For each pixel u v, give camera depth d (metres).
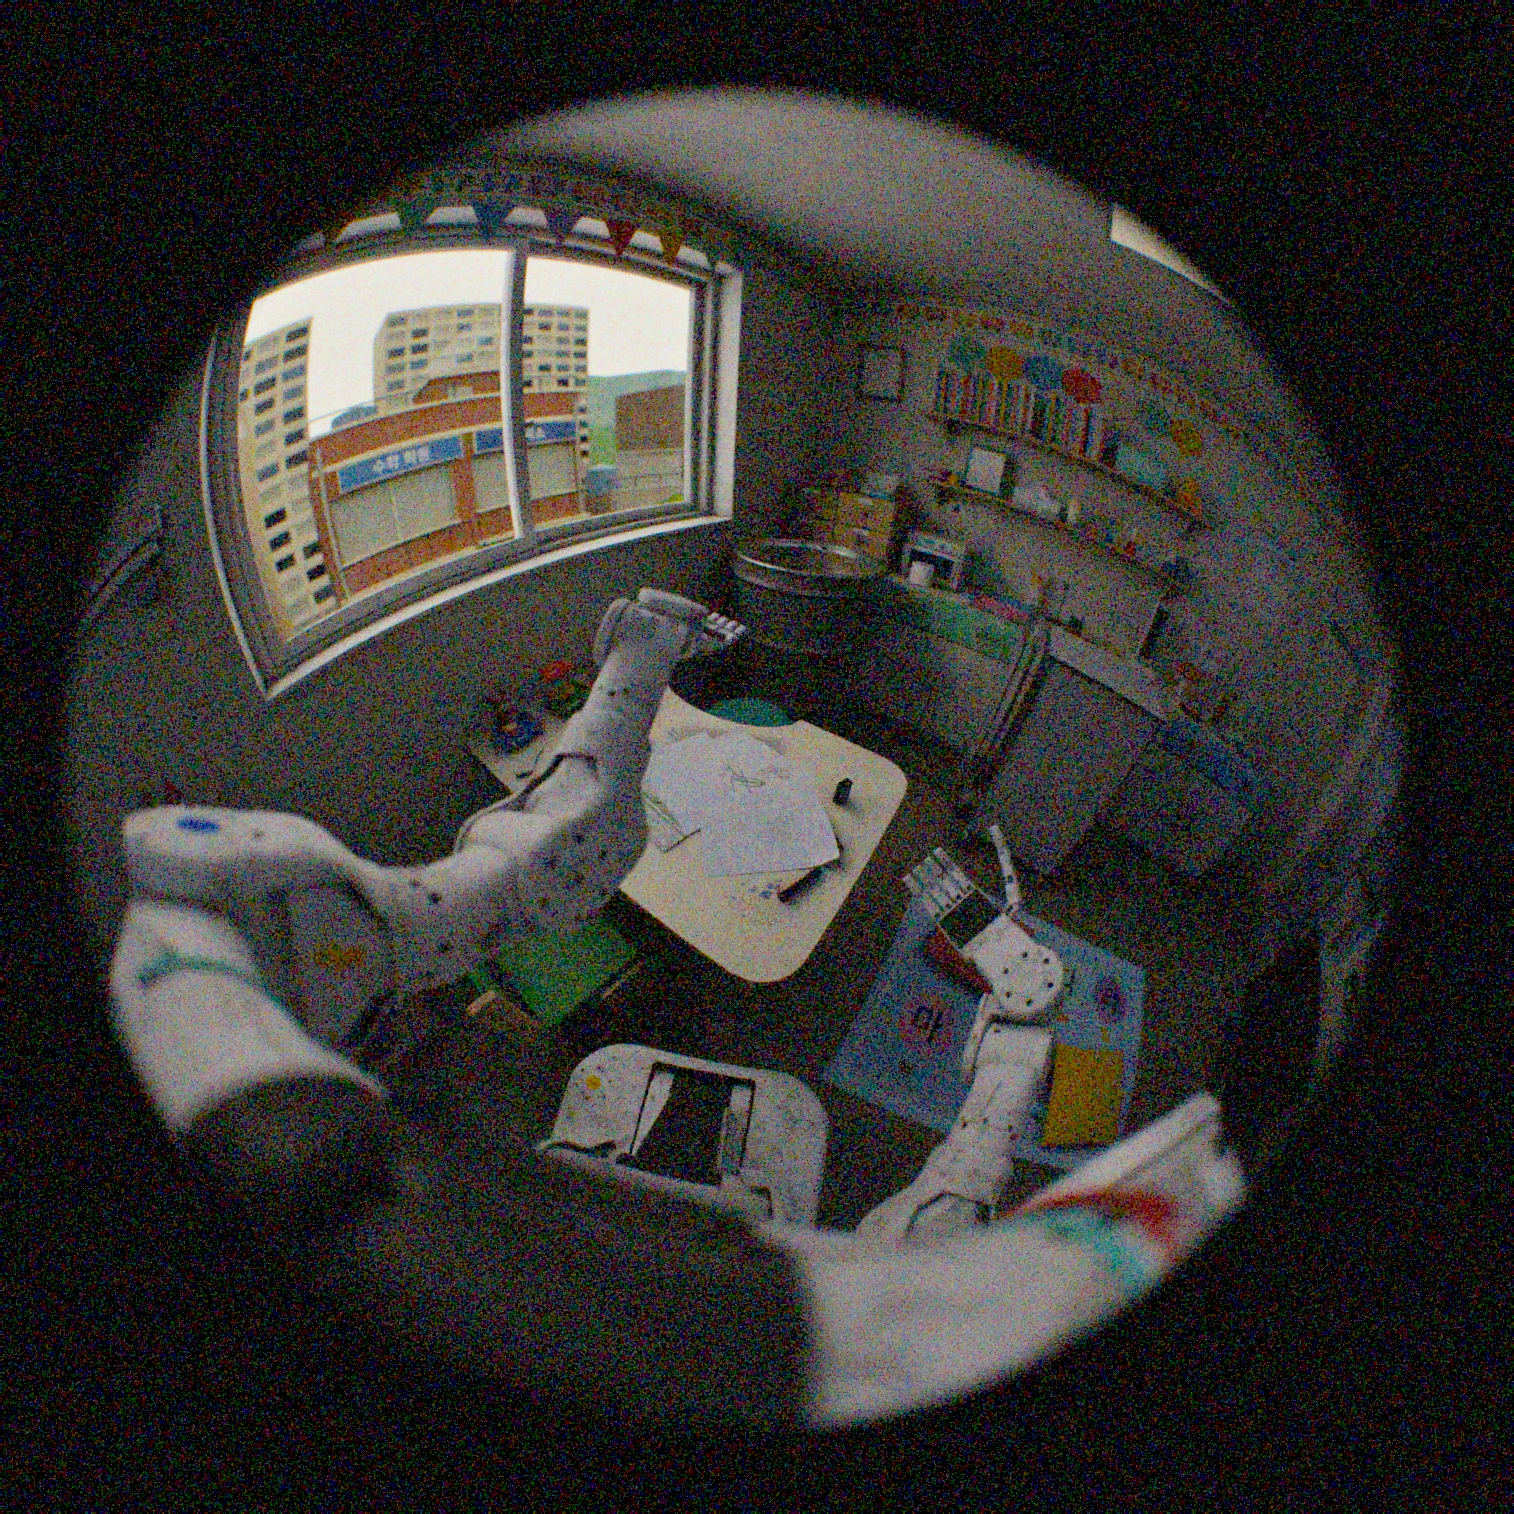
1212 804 1.051
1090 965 1.066
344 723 0.740
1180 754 1.124
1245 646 0.894
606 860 0.322
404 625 0.778
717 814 0.897
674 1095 0.570
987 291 0.745
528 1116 0.762
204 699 0.366
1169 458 0.779
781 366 1.324
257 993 0.055
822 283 1.119
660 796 0.929
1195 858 1.190
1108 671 0.959
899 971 1.148
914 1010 1.045
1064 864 1.440
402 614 0.802
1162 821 1.294
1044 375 0.968
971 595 1.677
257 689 0.497
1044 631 1.080
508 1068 0.858
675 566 1.510
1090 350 0.707
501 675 1.113
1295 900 0.864
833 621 1.459
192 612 0.274
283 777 0.616
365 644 0.707
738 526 1.693
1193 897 1.191
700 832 0.865
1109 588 1.385
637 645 0.431
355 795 0.824
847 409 1.694
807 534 1.893
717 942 0.681
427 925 0.196
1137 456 0.827
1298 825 0.774
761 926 0.707
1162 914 1.166
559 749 0.378
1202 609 1.035
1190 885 1.249
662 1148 0.365
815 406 1.659
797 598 1.406
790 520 1.900
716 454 1.477
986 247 0.418
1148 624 1.238
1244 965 0.785
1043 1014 0.306
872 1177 0.674
